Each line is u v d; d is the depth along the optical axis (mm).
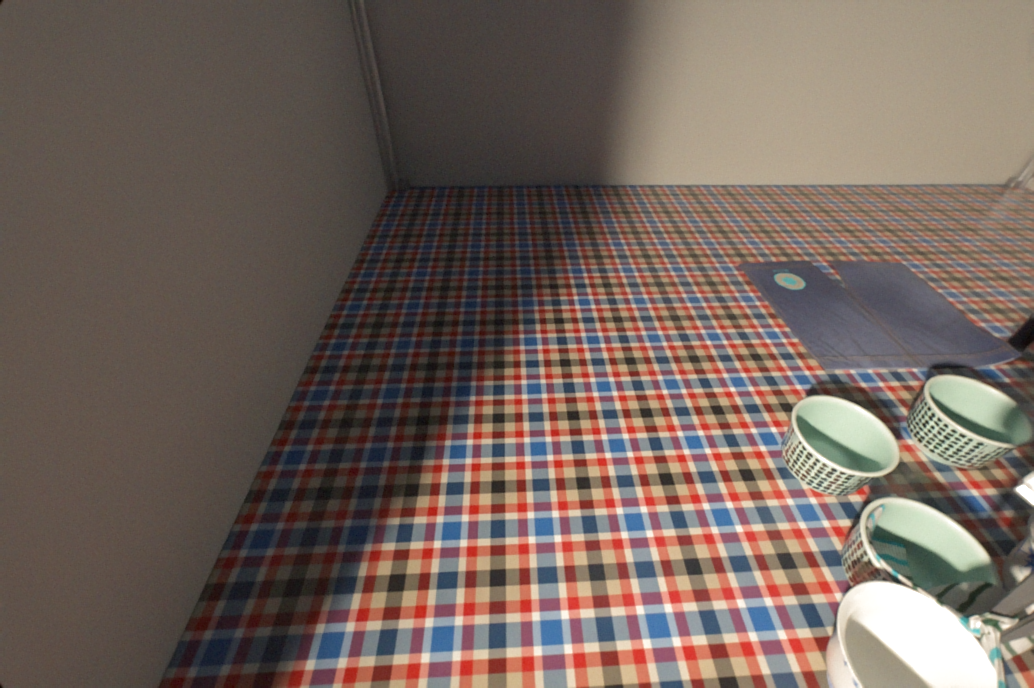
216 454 340
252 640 299
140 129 276
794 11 705
